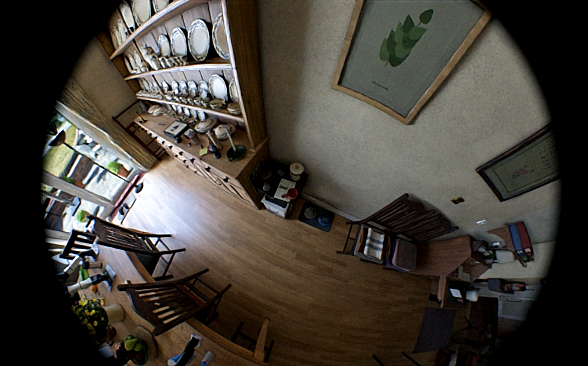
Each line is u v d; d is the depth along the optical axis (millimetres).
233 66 375
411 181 741
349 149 796
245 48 347
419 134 475
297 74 501
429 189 699
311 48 372
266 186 1047
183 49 389
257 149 914
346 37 281
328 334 1031
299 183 1168
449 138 389
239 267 1300
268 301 1169
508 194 282
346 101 537
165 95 645
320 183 1323
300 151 1026
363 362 811
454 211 694
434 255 1089
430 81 271
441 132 396
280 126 869
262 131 878
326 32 296
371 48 287
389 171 779
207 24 283
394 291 1338
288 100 658
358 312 1190
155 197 1431
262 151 1046
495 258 509
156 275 963
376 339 987
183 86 703
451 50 147
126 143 1000
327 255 1521
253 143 844
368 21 210
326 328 1071
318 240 1598
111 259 422
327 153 918
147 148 1393
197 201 1564
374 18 194
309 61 427
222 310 1010
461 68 169
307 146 943
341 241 1627
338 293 1303
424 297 1277
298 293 1262
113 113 669
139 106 914
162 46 359
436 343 810
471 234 743
